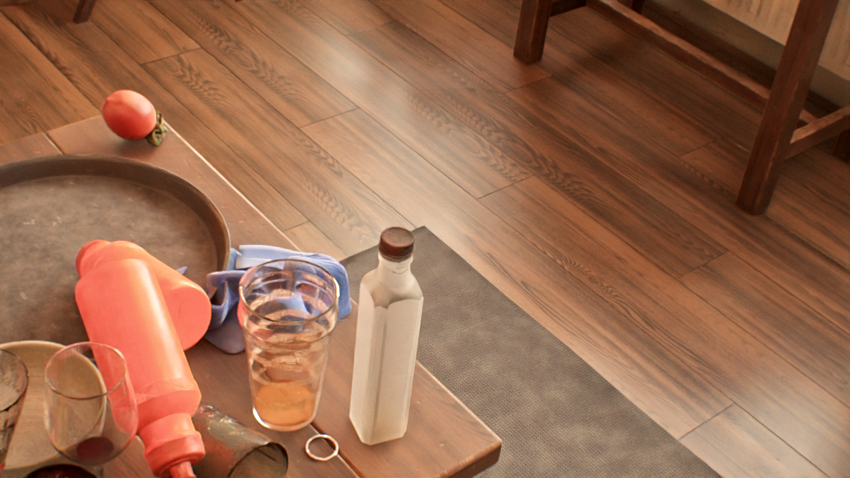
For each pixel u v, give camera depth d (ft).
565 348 7.619
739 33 11.091
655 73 10.620
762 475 6.938
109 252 3.763
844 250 8.795
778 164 8.806
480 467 3.635
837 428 7.308
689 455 6.993
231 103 9.508
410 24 10.867
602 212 8.854
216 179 4.555
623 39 11.071
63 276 4.002
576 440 6.997
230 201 4.454
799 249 8.745
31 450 3.384
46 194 4.347
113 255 3.742
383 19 10.890
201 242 4.217
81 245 4.139
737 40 11.138
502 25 11.038
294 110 9.521
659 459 6.944
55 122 9.047
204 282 4.050
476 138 9.472
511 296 7.985
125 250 3.762
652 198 9.067
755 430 7.224
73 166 4.448
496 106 9.888
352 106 9.657
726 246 8.680
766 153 8.709
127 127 4.541
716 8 11.203
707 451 7.046
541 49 10.487
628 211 8.899
